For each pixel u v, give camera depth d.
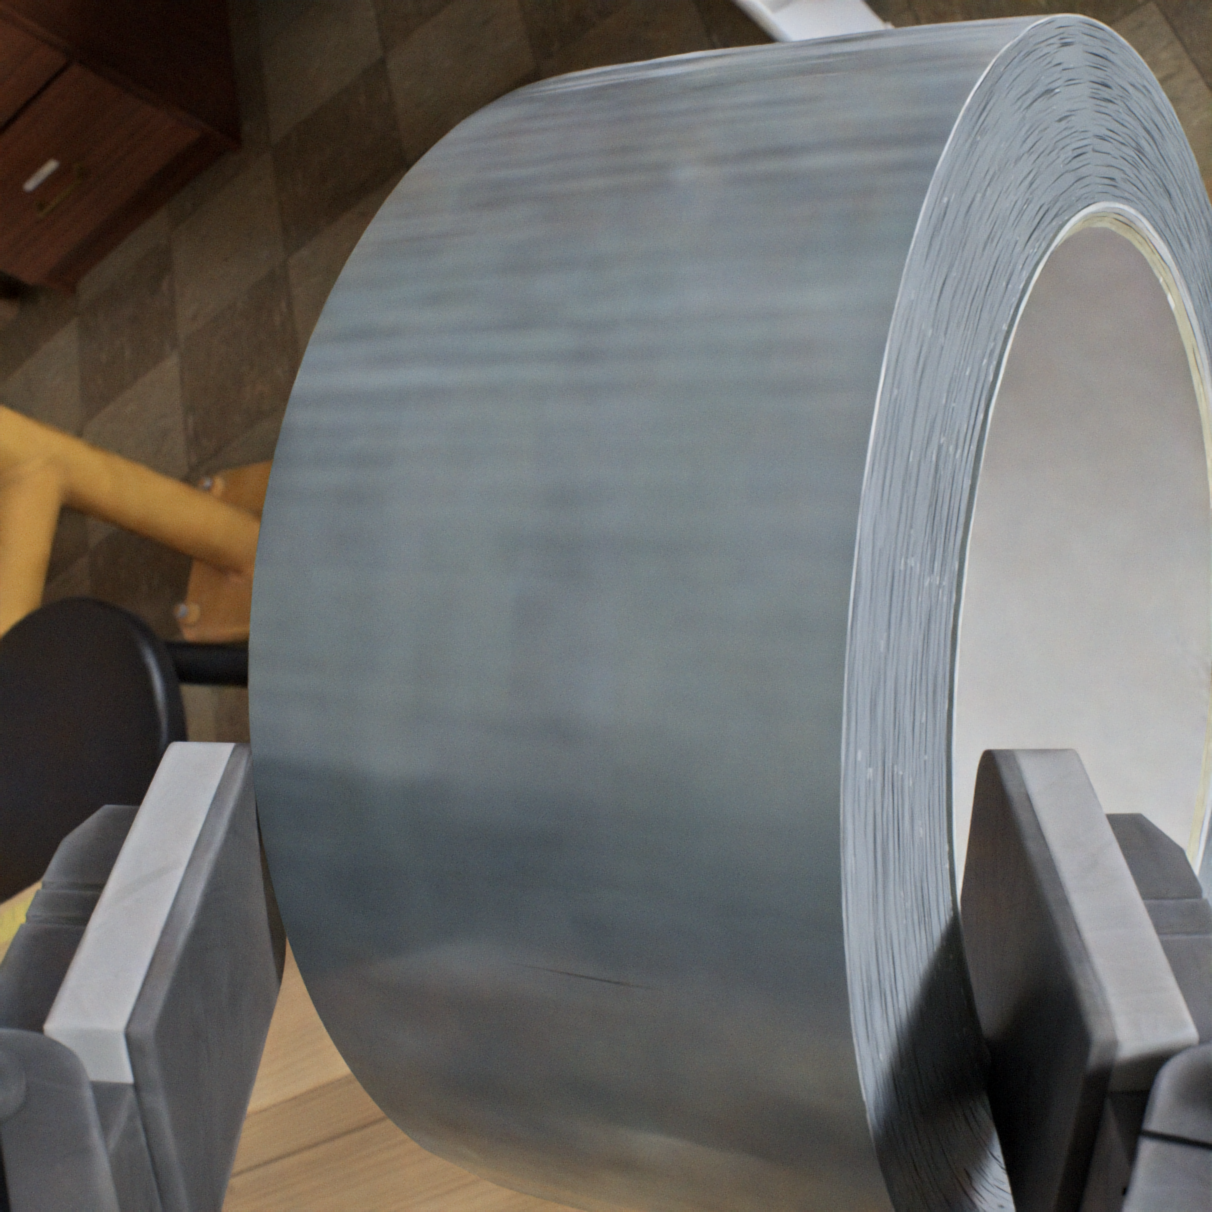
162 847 0.112
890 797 0.104
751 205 0.111
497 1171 0.139
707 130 0.120
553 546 0.109
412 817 0.116
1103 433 0.175
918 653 0.106
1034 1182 0.106
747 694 0.101
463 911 0.116
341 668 0.118
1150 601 0.179
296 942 0.128
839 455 0.099
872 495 0.099
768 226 0.109
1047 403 0.176
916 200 0.104
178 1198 0.101
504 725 0.111
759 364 0.104
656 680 0.104
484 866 0.114
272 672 0.122
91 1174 0.083
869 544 0.099
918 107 0.111
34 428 1.820
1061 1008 0.102
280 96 2.433
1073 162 0.129
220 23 2.572
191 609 2.113
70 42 2.207
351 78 2.332
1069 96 0.128
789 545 0.100
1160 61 1.530
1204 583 0.176
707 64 0.134
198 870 0.110
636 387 0.109
